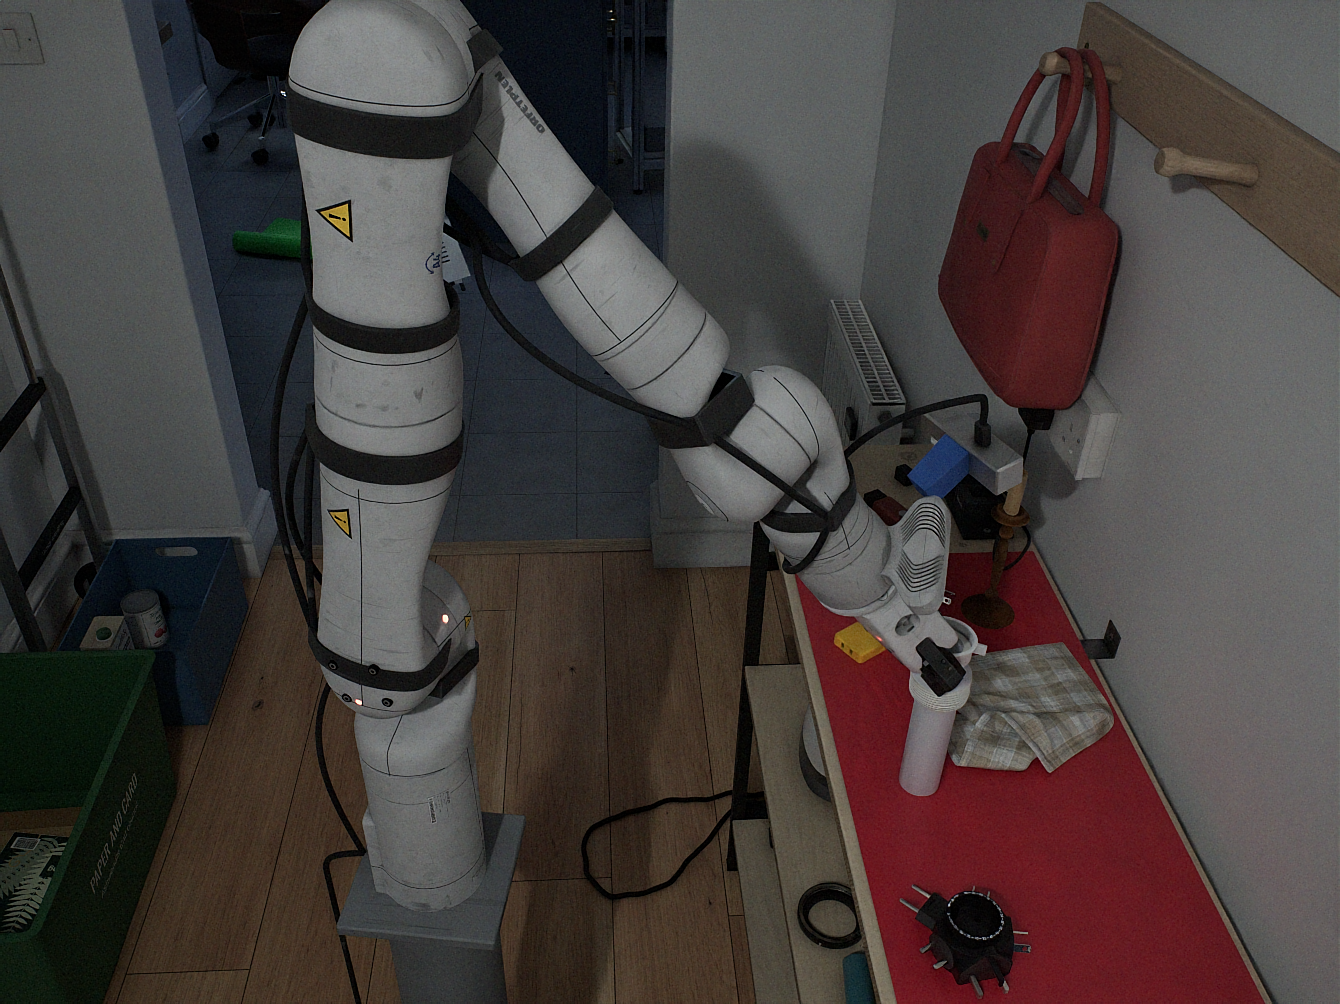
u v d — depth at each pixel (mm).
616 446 3203
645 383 702
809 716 1602
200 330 2369
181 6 5170
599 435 3247
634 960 1925
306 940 1940
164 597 2575
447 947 1036
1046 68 1162
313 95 584
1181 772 1116
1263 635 973
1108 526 1266
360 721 921
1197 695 1083
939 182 1849
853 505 805
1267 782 971
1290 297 926
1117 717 1182
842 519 787
